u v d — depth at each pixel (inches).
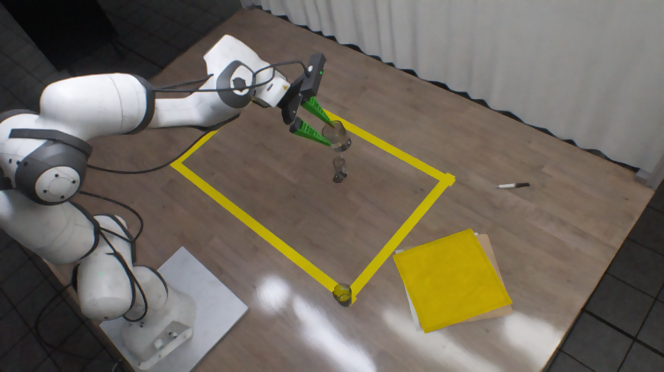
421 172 57.83
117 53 132.57
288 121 44.76
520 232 51.02
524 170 55.29
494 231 51.65
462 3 53.20
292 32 78.41
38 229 33.26
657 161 50.17
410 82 66.83
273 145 64.87
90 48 126.58
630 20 41.43
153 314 46.54
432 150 59.40
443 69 63.58
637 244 78.72
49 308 93.11
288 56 75.07
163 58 133.14
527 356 43.93
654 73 43.49
